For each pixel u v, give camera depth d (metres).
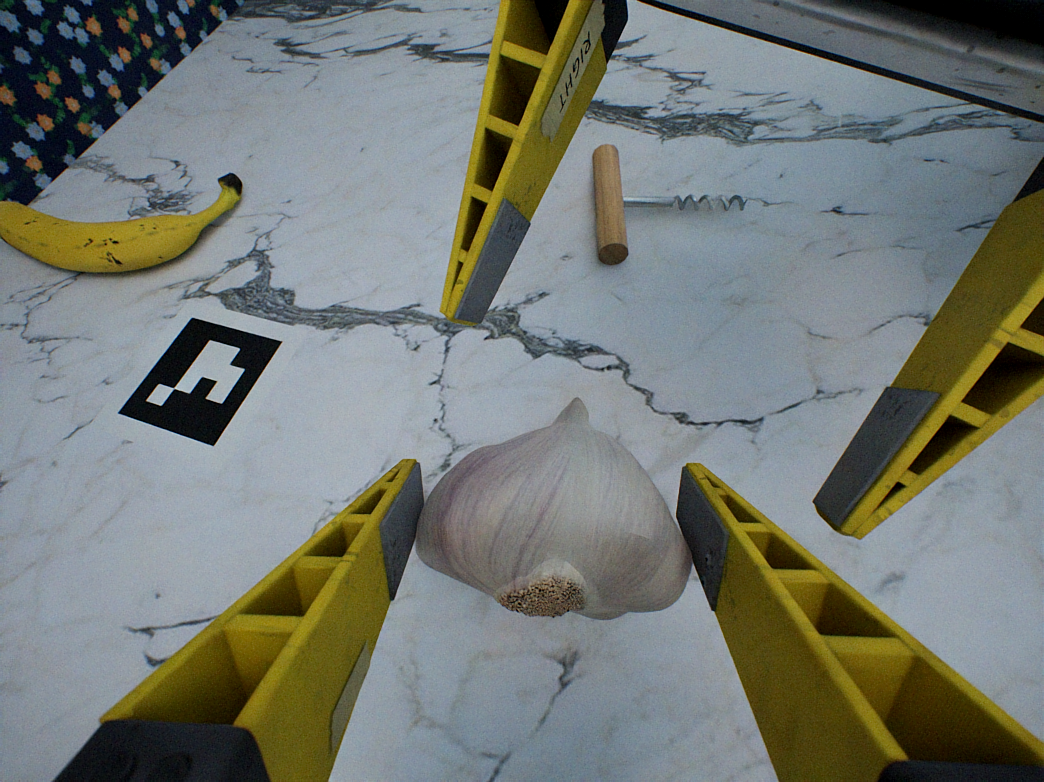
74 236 0.303
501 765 0.178
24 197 0.373
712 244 0.286
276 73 0.433
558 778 0.174
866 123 0.323
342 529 0.101
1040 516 0.199
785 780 0.074
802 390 0.236
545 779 0.175
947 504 0.205
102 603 0.222
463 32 0.434
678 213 0.301
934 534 0.200
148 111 0.425
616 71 0.381
